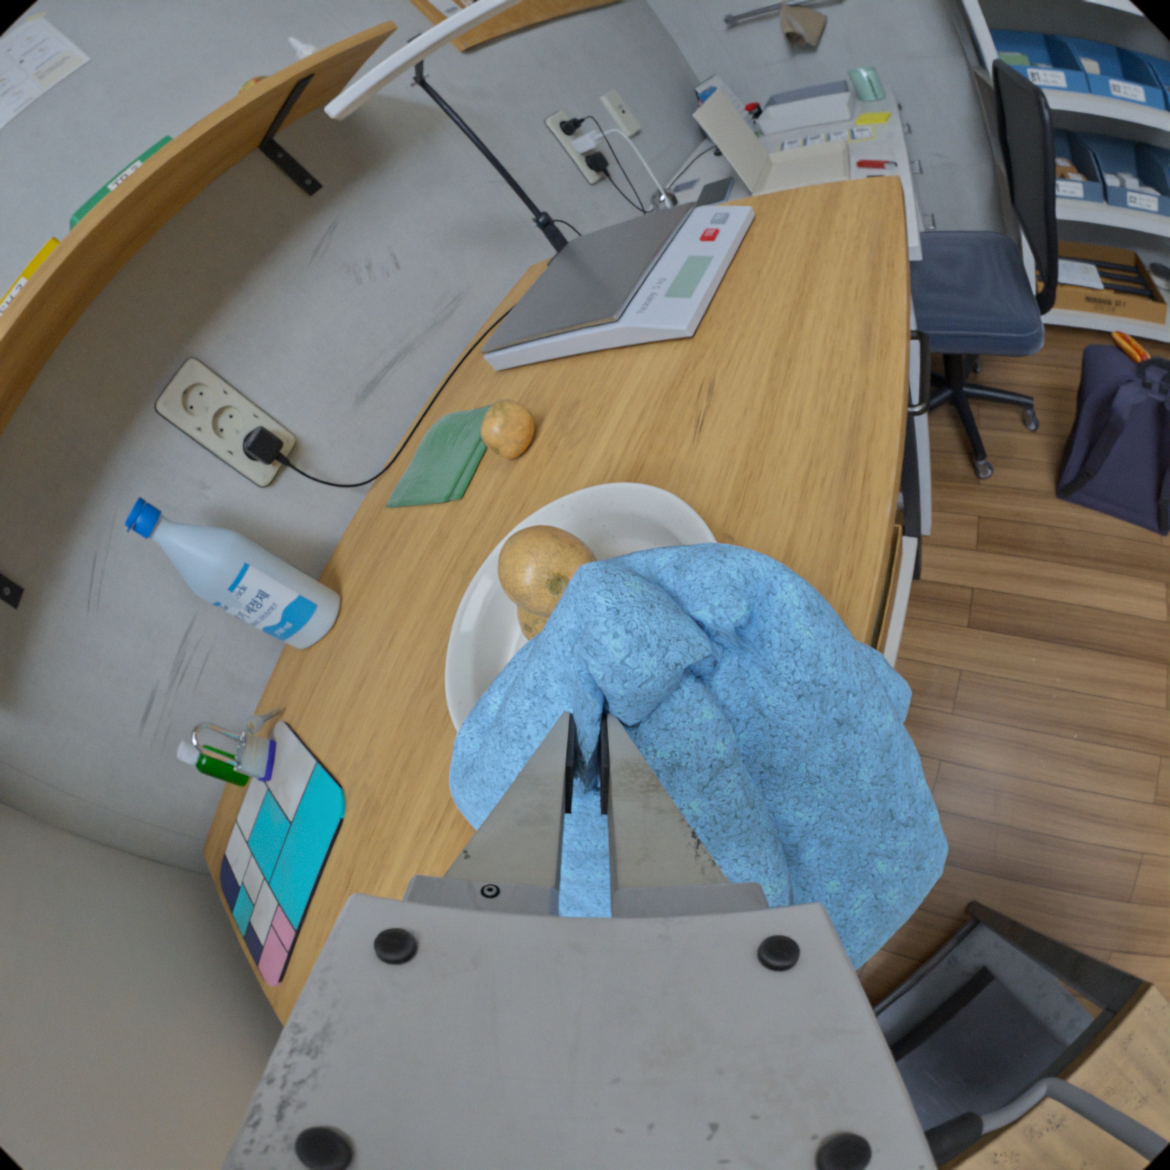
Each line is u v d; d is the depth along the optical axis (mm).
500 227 695
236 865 404
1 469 270
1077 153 527
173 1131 116
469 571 402
